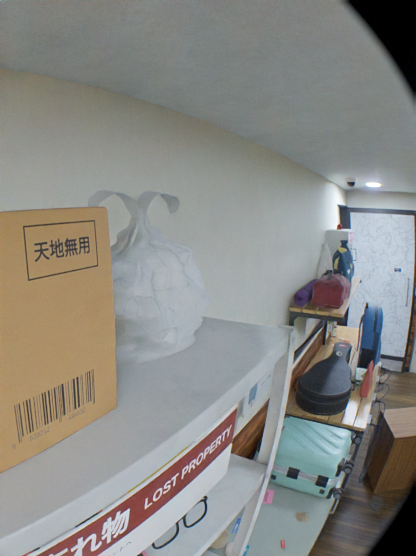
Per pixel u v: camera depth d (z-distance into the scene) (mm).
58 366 307
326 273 1555
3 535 205
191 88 743
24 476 271
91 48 548
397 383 2760
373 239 3154
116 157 804
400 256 2854
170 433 307
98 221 327
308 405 1582
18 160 656
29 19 435
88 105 744
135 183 848
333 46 384
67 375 315
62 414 315
